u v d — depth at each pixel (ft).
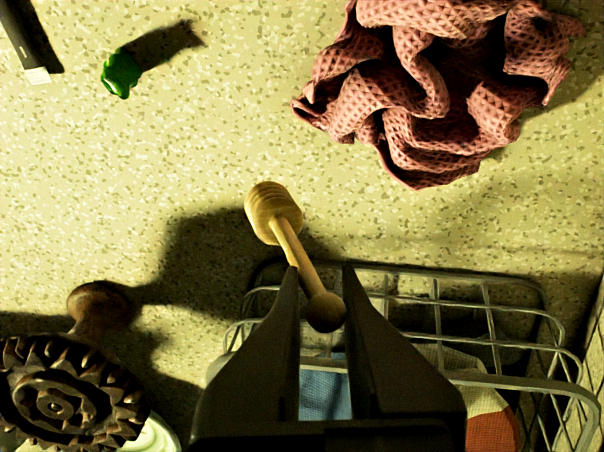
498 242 1.395
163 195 1.418
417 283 1.481
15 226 1.511
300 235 1.440
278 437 0.563
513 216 1.355
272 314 0.722
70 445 1.487
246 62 1.227
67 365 1.332
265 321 0.710
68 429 1.453
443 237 1.403
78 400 1.424
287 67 1.224
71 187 1.432
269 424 0.575
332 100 1.223
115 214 1.461
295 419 0.731
